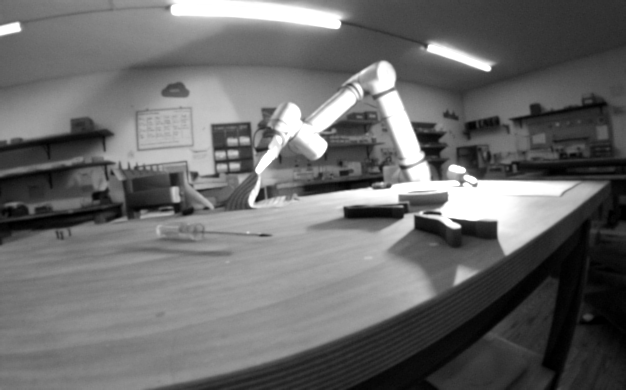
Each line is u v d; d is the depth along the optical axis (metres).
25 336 0.100
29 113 1.916
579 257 0.503
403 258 0.215
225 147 2.823
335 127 3.391
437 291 0.146
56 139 1.960
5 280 0.191
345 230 0.356
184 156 2.665
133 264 0.263
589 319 0.908
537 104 3.089
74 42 1.590
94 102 2.232
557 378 0.522
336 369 0.113
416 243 0.253
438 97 4.229
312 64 3.085
